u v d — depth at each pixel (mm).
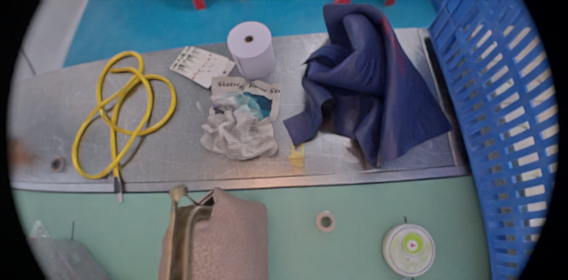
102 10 1600
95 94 412
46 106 418
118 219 336
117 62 430
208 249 174
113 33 1504
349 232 305
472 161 301
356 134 306
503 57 232
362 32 290
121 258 318
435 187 311
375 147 314
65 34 1519
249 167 343
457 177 340
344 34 355
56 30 1432
